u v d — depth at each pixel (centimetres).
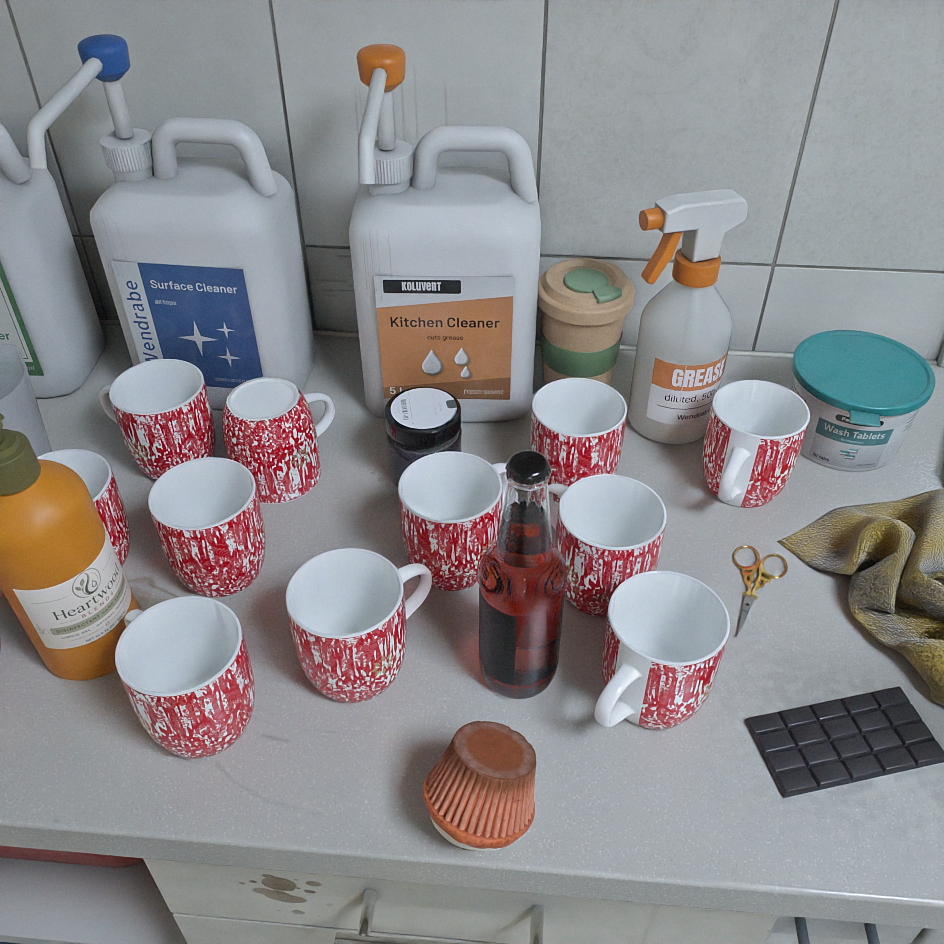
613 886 61.2
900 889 59.6
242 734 68.2
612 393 84.2
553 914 71.0
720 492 80.1
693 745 67.4
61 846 64.8
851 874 60.4
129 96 91.1
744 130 87.9
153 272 85.8
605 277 89.4
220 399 95.2
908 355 89.3
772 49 82.9
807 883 59.9
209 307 87.6
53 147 95.5
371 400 94.1
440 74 86.9
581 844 61.9
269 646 74.1
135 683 65.7
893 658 73.1
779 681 71.5
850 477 88.8
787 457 80.9
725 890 60.2
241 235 82.7
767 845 61.8
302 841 62.1
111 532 76.3
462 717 69.2
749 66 84.0
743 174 90.7
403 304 85.3
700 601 67.7
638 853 61.5
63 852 93.8
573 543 71.0
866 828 62.7
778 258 96.4
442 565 74.9
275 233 85.3
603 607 74.2
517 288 84.5
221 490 79.4
